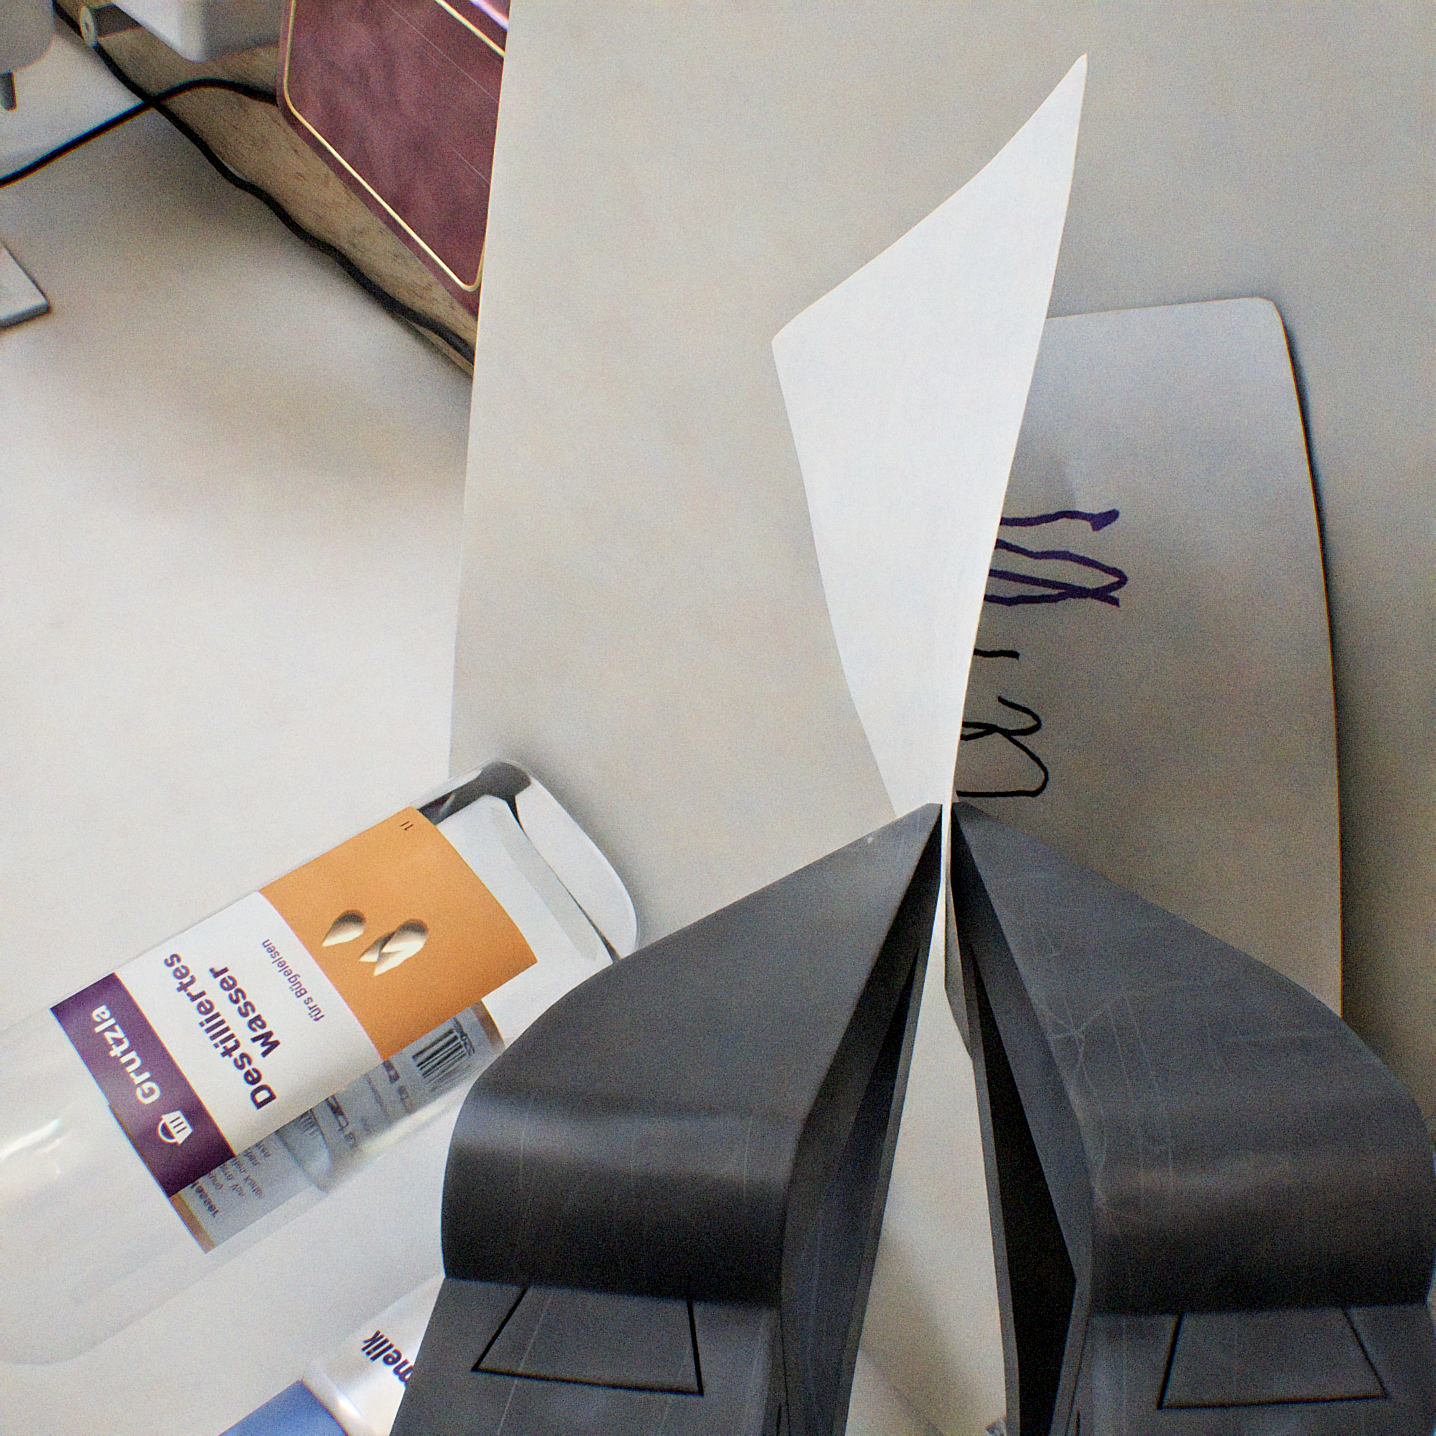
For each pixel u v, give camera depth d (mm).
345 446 711
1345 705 202
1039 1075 85
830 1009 88
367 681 611
